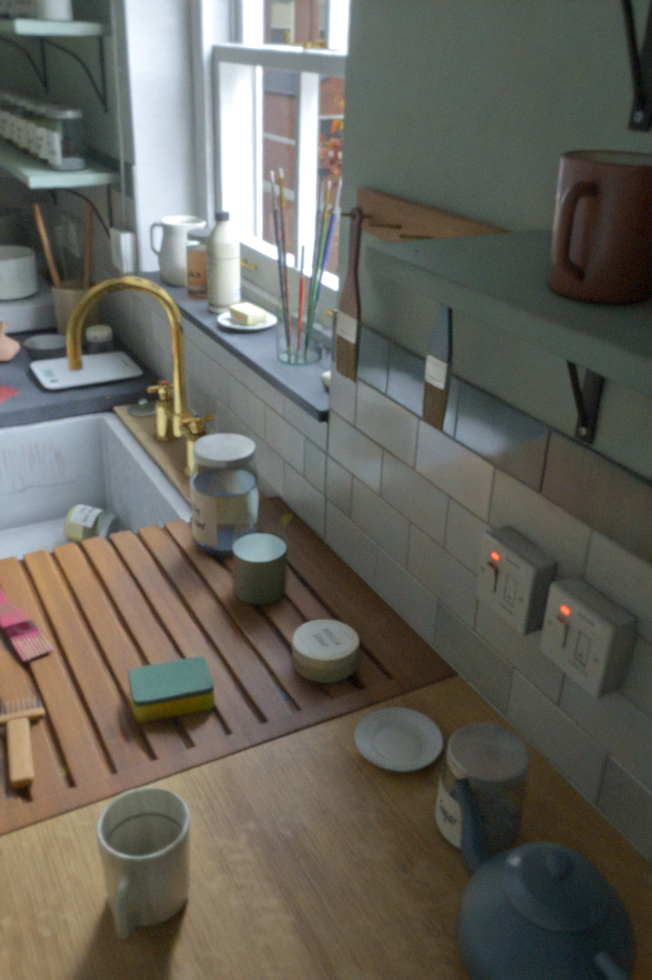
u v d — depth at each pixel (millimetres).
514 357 925
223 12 1815
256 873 849
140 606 1237
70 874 841
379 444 1198
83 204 2340
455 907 823
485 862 769
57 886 829
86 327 2191
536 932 686
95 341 2130
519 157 861
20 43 2511
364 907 819
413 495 1143
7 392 1916
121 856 750
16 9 2057
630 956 700
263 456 1569
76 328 1525
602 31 744
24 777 936
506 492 969
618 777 896
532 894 695
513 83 849
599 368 547
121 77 1884
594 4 746
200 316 1713
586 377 831
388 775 966
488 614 1045
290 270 1703
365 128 1091
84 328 2190
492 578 959
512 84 850
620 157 634
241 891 830
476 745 861
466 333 990
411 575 1189
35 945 775
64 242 2420
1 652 1138
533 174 848
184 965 763
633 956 705
